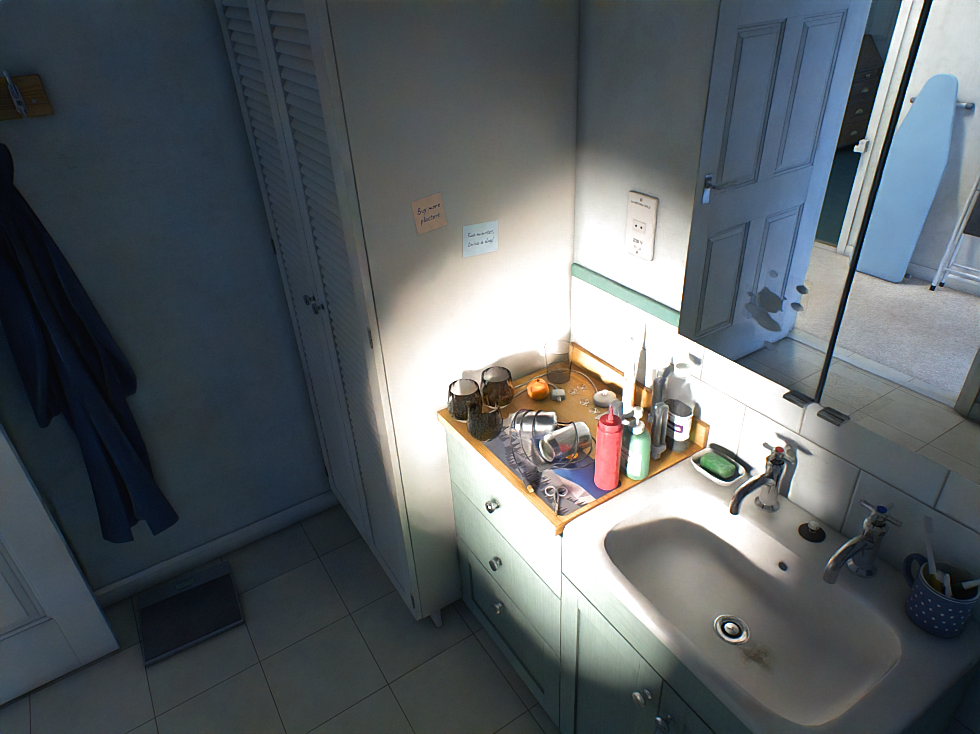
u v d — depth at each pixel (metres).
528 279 1.703
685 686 1.140
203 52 1.750
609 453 1.365
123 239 1.833
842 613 1.199
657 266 1.500
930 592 1.068
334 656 2.058
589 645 1.429
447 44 1.322
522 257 1.660
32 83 1.578
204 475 2.276
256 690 1.977
